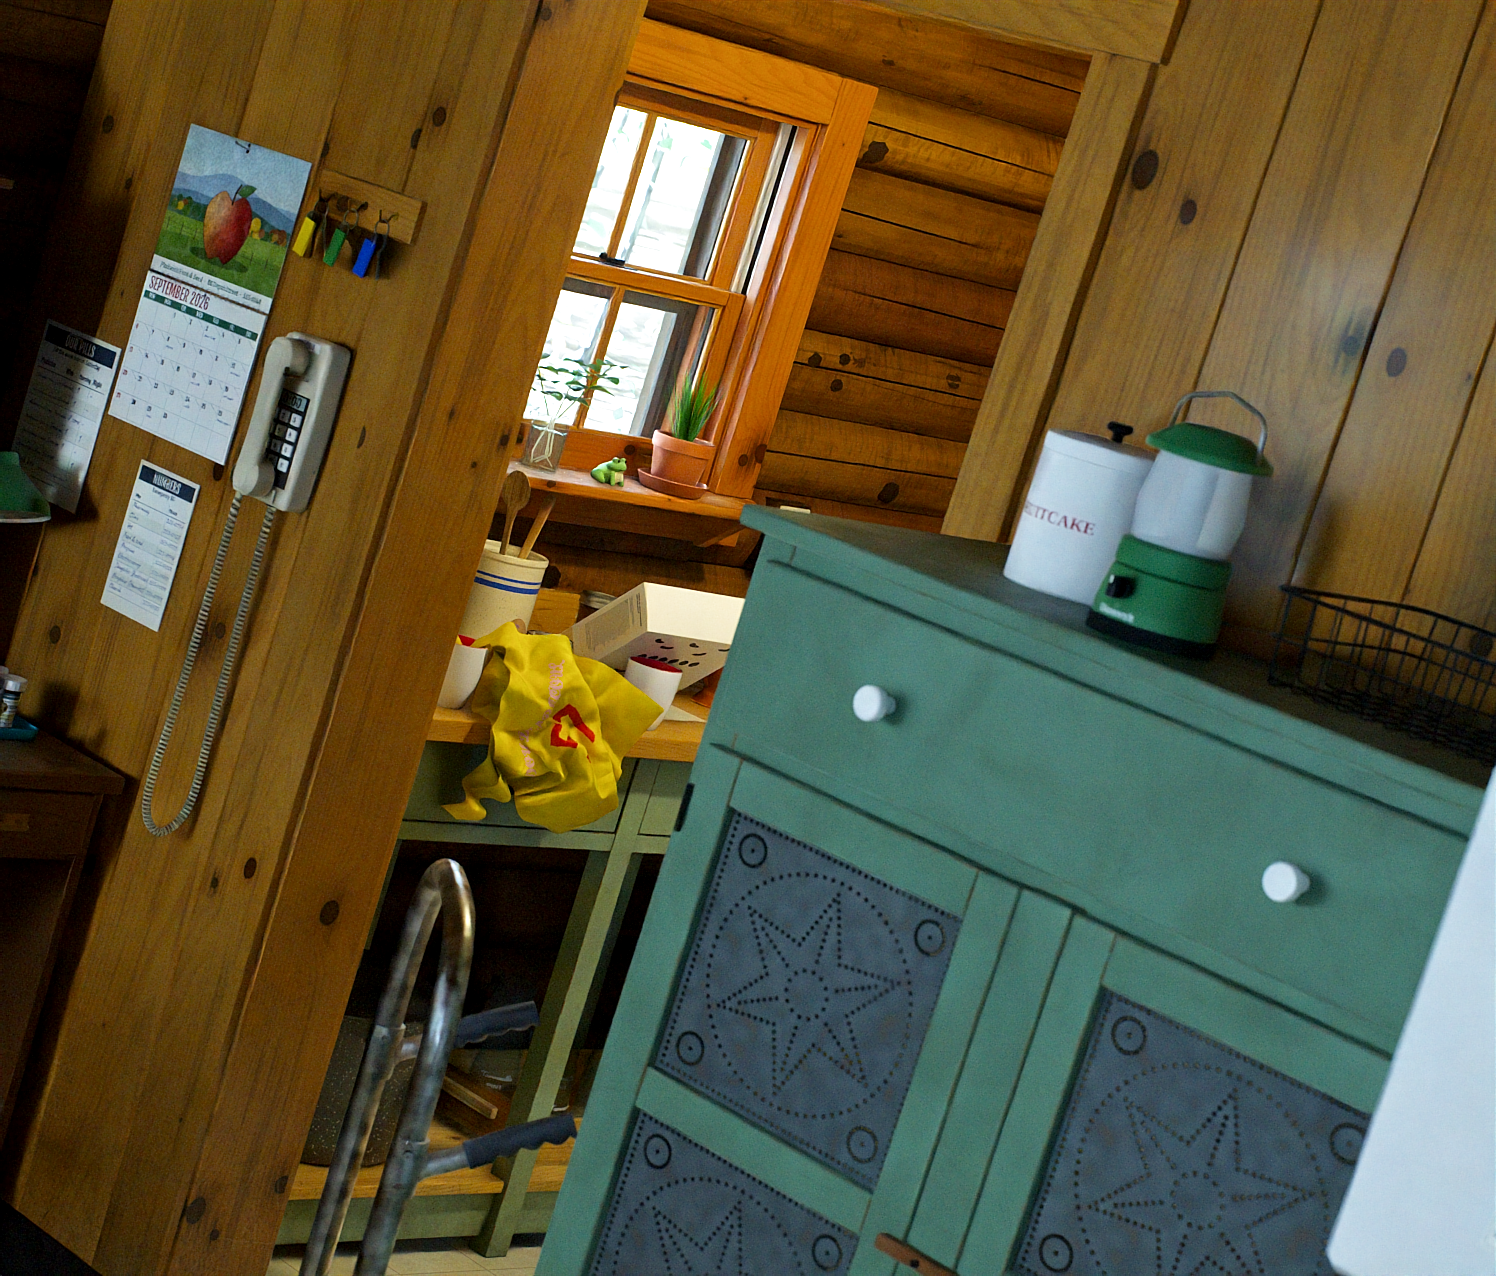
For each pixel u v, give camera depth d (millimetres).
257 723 4504
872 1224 3124
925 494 6332
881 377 6161
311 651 4416
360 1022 5128
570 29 4298
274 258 4573
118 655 4731
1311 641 3370
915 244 6110
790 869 3255
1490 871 2301
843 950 3198
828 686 3229
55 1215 4700
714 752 3324
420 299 4337
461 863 5901
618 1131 3361
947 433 6335
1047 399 3623
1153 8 3567
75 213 4912
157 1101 4569
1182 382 3512
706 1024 3310
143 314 4761
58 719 4814
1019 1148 3015
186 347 4684
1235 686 2945
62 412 4875
